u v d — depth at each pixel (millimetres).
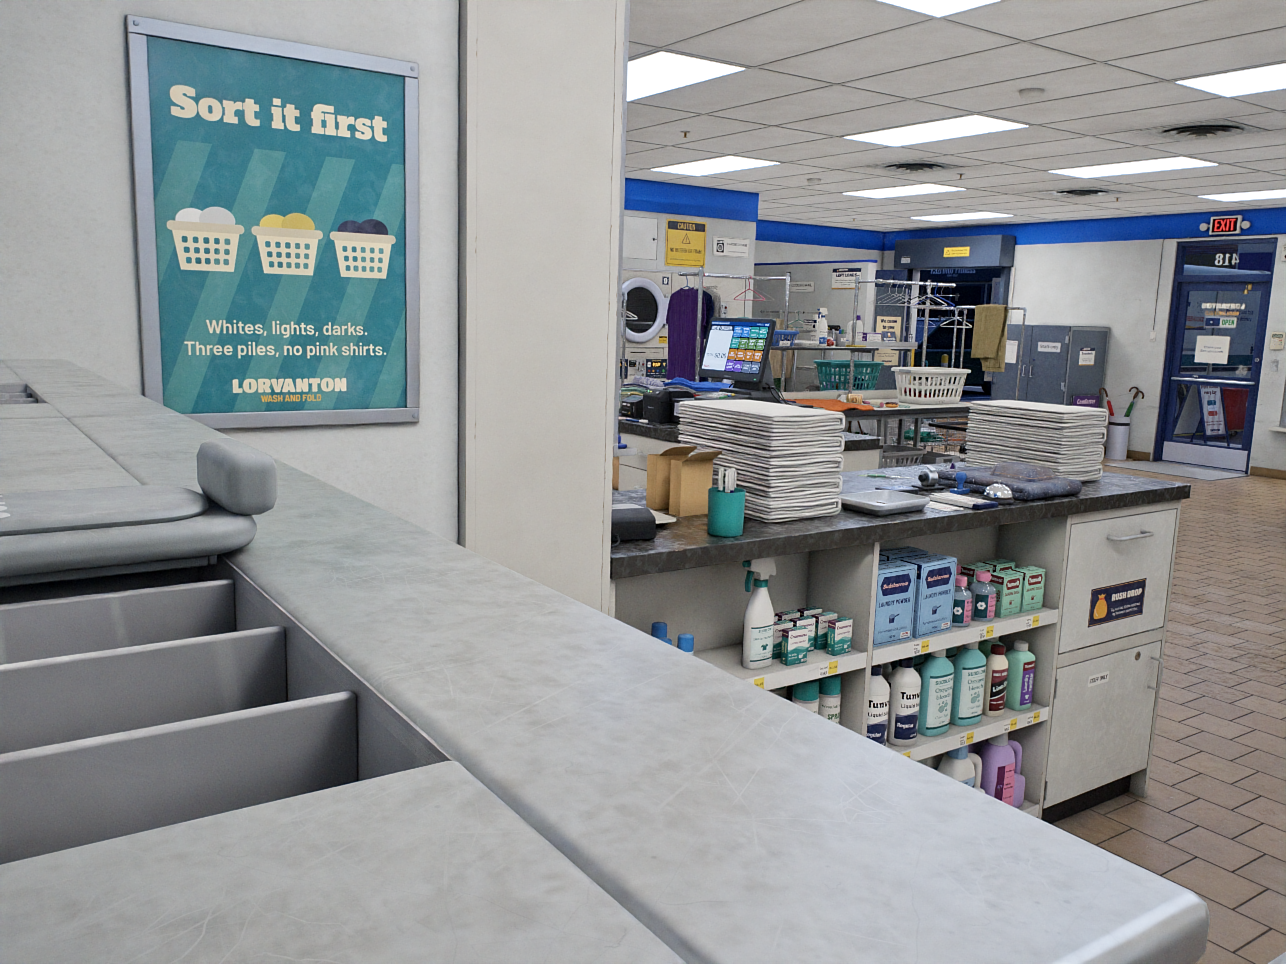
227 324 1636
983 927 148
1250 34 4602
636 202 10268
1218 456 11761
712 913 149
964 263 13964
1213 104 6069
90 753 214
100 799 217
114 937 139
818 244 14778
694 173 9661
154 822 223
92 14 1479
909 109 6472
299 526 399
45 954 135
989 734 2938
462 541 1916
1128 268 12393
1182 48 4878
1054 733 3126
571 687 237
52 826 212
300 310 1696
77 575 331
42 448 581
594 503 2051
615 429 2054
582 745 205
